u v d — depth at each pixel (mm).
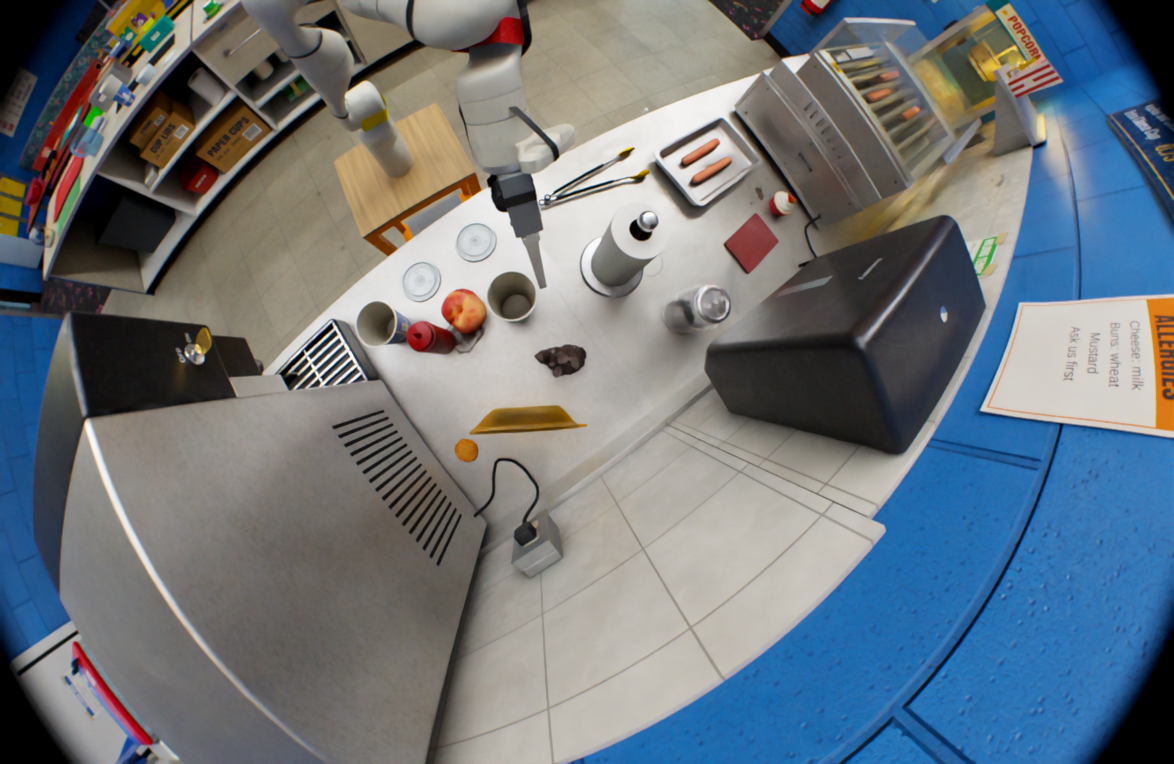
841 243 885
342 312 723
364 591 307
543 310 783
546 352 724
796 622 197
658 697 203
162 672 92
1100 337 89
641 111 1704
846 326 253
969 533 141
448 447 765
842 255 427
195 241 1363
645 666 240
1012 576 90
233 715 105
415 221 1346
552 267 781
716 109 824
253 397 316
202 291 1395
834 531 240
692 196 778
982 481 158
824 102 567
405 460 609
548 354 727
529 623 386
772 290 853
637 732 185
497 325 771
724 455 476
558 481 784
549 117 1643
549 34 1619
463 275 758
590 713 217
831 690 133
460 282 758
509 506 785
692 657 223
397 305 741
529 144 330
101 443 98
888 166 535
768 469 379
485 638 398
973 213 433
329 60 341
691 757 145
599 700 227
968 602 107
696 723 170
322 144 1479
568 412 796
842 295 312
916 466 228
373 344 634
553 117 1646
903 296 238
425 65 1535
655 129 803
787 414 396
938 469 205
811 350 291
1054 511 85
